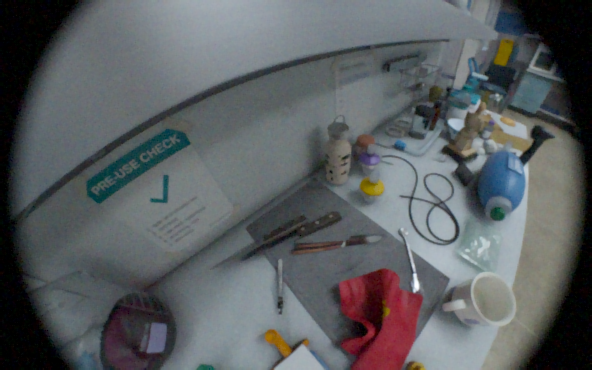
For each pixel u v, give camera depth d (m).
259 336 0.278
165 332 0.238
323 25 0.050
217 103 0.269
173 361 0.247
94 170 0.188
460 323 0.225
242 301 0.327
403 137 0.619
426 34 0.093
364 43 0.066
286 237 0.404
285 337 0.273
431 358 0.203
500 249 0.287
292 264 0.369
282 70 0.306
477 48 1.415
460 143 0.467
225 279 0.363
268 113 0.344
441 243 0.332
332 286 0.325
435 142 0.575
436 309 0.254
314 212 0.453
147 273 0.341
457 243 0.326
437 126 0.647
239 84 0.274
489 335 0.194
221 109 0.279
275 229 0.410
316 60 0.337
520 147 0.484
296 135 0.428
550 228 0.905
